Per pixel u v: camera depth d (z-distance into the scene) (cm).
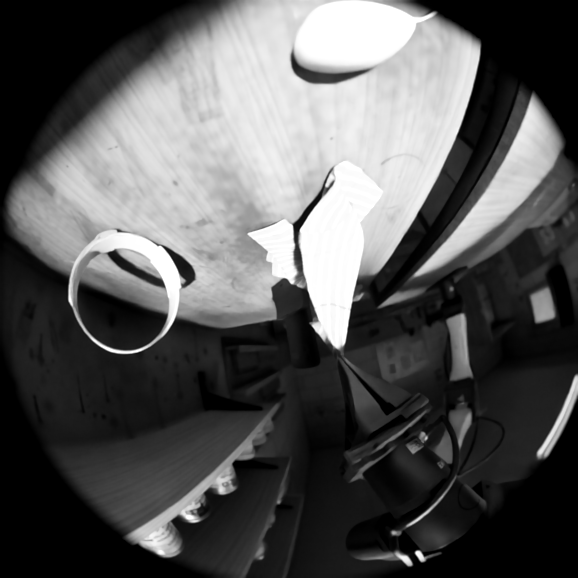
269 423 44.0
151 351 33.3
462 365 28.4
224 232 16.7
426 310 216.8
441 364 185.2
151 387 28.7
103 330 20.4
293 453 109.0
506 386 89.0
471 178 10.3
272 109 6.8
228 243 18.5
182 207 12.1
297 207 15.7
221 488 14.6
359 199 15.0
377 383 12.3
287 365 192.2
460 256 27.1
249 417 38.5
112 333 22.7
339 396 198.4
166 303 30.2
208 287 27.8
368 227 20.6
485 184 8.7
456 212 15.3
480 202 10.8
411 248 170.9
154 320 37.6
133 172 7.0
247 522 11.6
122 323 26.4
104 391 15.4
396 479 5.4
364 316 143.5
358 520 38.8
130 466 7.2
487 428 60.1
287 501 31.6
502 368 130.9
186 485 8.7
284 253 21.5
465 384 24.5
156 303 29.0
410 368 193.1
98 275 14.7
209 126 6.8
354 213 15.3
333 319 16.6
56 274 8.8
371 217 18.7
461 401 23.4
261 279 29.3
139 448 13.0
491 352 164.2
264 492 23.7
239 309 43.3
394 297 52.4
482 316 154.5
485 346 172.0
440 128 7.0
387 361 202.9
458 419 20.4
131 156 5.9
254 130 8.0
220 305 37.7
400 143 9.4
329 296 16.5
